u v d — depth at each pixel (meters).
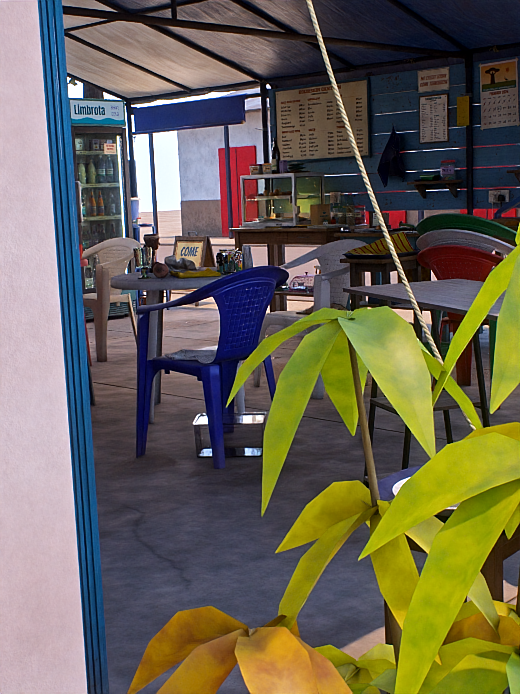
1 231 0.568
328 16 7.065
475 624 0.976
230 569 3.071
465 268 5.033
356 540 3.275
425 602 0.712
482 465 0.744
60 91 2.067
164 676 2.413
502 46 7.193
